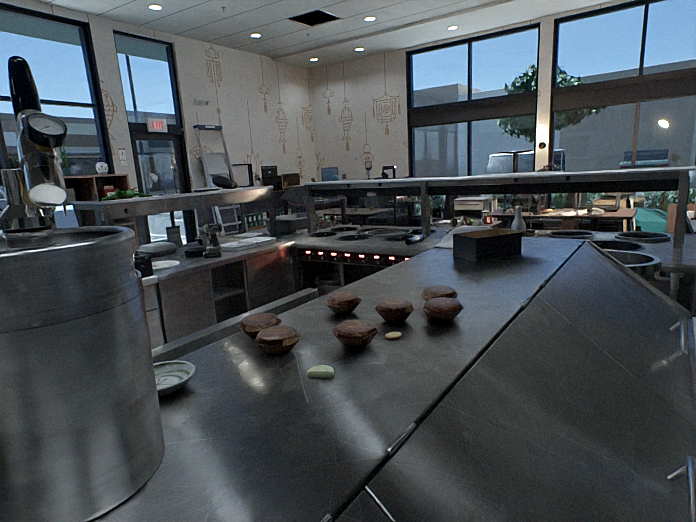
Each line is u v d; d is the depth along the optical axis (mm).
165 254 3474
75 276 384
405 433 512
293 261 3828
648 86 6982
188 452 510
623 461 694
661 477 713
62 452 395
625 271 1537
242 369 712
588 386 815
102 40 6534
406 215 9144
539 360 798
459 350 735
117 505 433
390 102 9268
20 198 416
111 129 6701
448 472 508
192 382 678
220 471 474
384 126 9445
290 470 469
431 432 541
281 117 9561
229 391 643
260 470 472
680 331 1199
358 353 746
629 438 752
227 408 598
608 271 1437
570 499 575
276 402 605
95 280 398
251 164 8910
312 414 571
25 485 389
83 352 395
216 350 794
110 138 6696
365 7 6630
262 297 3526
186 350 1509
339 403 593
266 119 9212
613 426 756
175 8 6285
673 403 937
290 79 9713
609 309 1176
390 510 438
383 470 468
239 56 8549
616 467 674
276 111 9429
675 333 1292
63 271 377
